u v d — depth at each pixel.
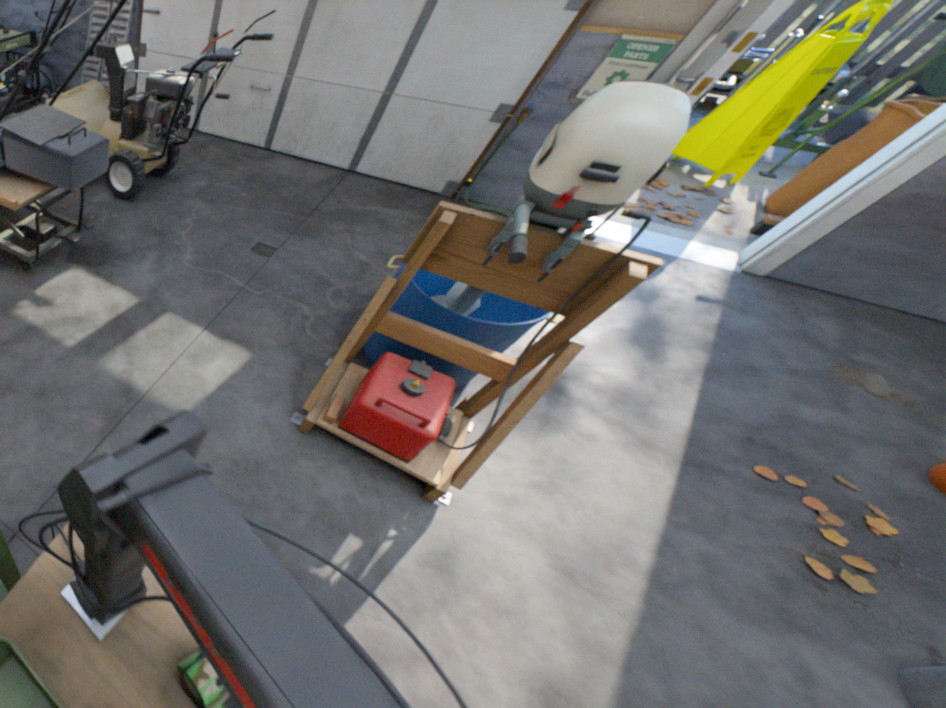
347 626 1.371
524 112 2.557
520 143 2.676
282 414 1.900
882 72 3.510
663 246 2.570
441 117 2.803
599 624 1.350
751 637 1.314
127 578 0.424
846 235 2.140
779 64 2.662
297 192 3.148
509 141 2.702
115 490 0.249
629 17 2.190
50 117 2.182
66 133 2.077
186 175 3.380
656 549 1.486
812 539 1.489
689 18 2.086
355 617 1.386
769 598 1.379
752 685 1.241
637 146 1.116
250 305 2.371
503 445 1.764
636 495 1.610
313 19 2.928
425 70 2.723
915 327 2.097
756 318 2.173
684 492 1.611
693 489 1.618
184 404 1.954
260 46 3.213
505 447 1.758
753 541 1.492
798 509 1.556
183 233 2.854
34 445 1.843
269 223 2.895
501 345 1.702
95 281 2.557
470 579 1.446
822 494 1.588
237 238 2.794
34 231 2.603
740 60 3.276
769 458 1.687
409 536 1.544
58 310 2.401
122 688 0.557
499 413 1.864
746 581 1.413
